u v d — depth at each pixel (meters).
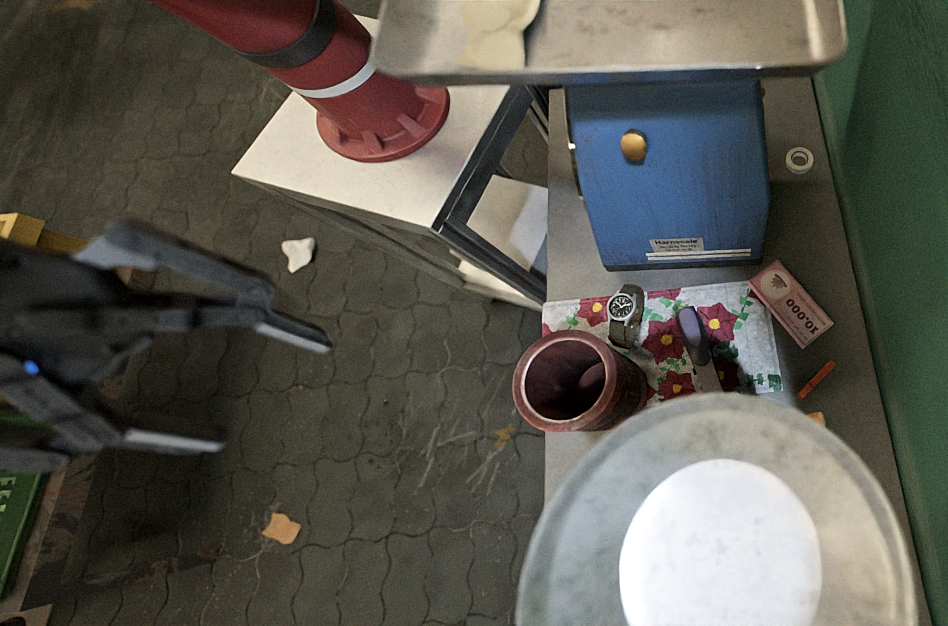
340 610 0.891
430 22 0.245
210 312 0.209
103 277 0.181
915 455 0.442
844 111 0.533
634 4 0.255
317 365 1.044
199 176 1.196
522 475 0.978
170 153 1.216
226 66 1.314
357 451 0.986
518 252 0.871
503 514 0.952
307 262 1.119
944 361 0.360
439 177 0.551
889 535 0.201
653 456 0.228
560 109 0.614
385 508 0.951
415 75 0.213
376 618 0.888
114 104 1.263
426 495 0.961
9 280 0.163
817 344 0.517
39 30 1.342
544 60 0.241
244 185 1.190
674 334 0.512
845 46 0.223
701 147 0.326
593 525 0.215
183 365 1.037
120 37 1.340
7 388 0.170
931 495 0.416
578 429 0.356
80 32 1.343
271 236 1.145
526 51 0.242
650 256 0.487
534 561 0.192
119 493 0.949
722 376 0.498
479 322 1.085
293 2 0.415
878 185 0.455
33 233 0.726
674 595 0.224
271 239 1.142
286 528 0.934
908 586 0.191
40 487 0.711
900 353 0.449
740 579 0.227
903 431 0.466
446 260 1.134
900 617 0.191
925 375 0.398
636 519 0.232
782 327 0.522
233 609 0.888
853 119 0.506
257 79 1.301
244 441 0.988
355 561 0.919
